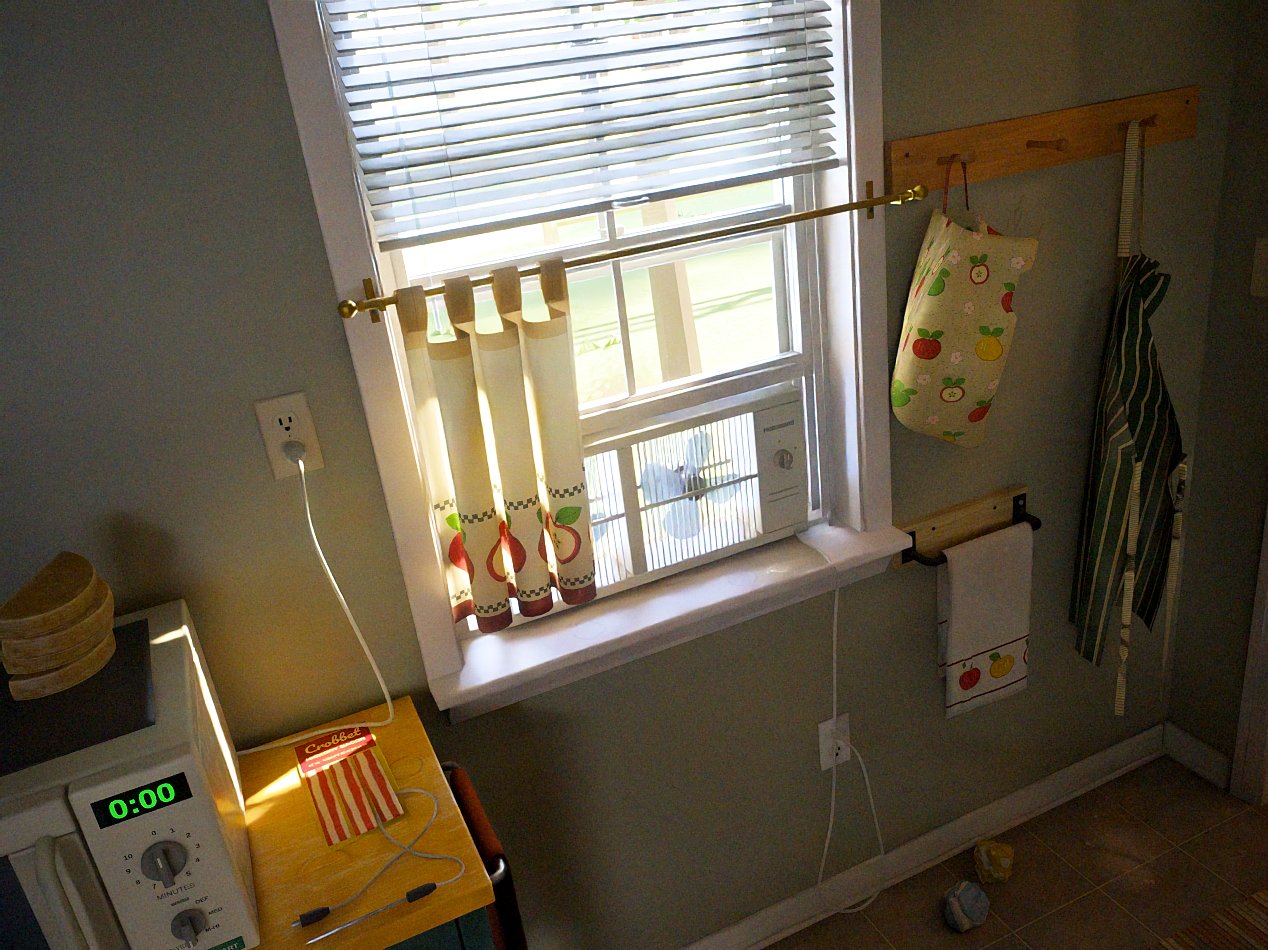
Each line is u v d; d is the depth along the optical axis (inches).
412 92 52.33
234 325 51.66
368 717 59.34
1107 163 72.30
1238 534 84.31
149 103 47.19
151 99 47.18
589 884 73.16
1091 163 71.69
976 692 78.32
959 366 66.00
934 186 65.83
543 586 59.53
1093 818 90.46
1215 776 92.66
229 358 52.05
